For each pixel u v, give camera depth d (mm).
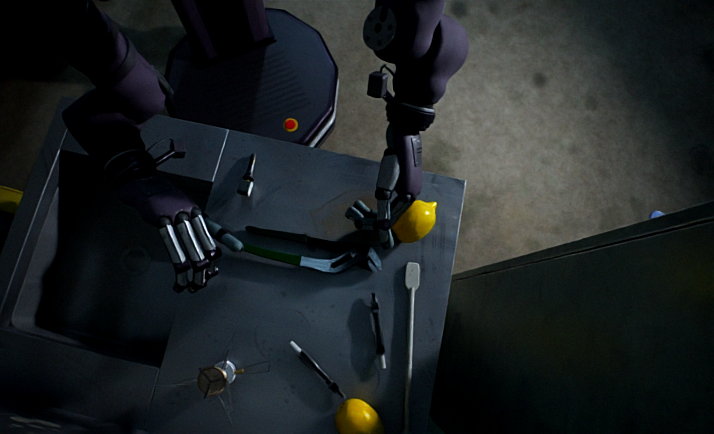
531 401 691
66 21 396
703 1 1911
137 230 789
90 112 515
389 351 659
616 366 508
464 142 1677
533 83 1754
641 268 504
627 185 1674
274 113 1390
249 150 721
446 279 689
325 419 632
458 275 1286
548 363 667
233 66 1420
